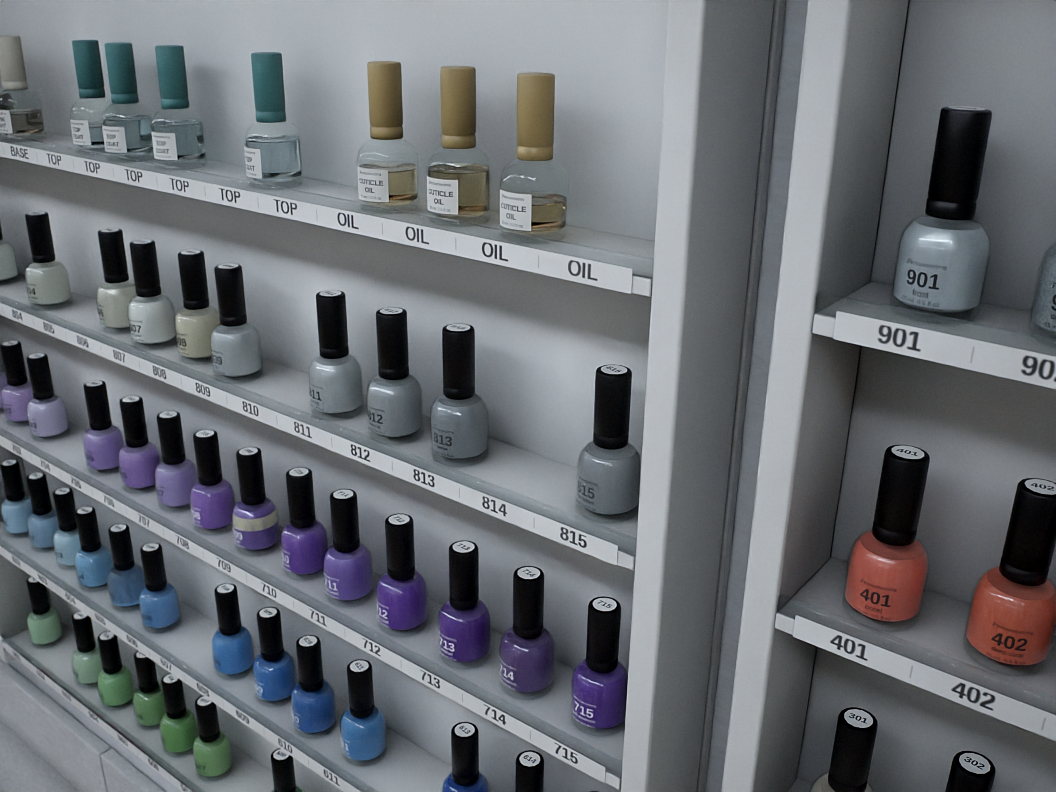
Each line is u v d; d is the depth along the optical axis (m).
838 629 0.420
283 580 0.692
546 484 0.539
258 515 0.710
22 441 0.892
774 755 0.483
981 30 0.370
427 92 0.547
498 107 0.520
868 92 0.371
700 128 0.392
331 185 0.605
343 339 0.603
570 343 0.536
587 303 0.521
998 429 0.409
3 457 1.012
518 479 0.544
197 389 0.666
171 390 0.804
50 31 0.763
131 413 0.785
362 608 0.663
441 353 0.599
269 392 0.654
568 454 0.560
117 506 0.790
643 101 0.467
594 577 0.575
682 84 0.386
